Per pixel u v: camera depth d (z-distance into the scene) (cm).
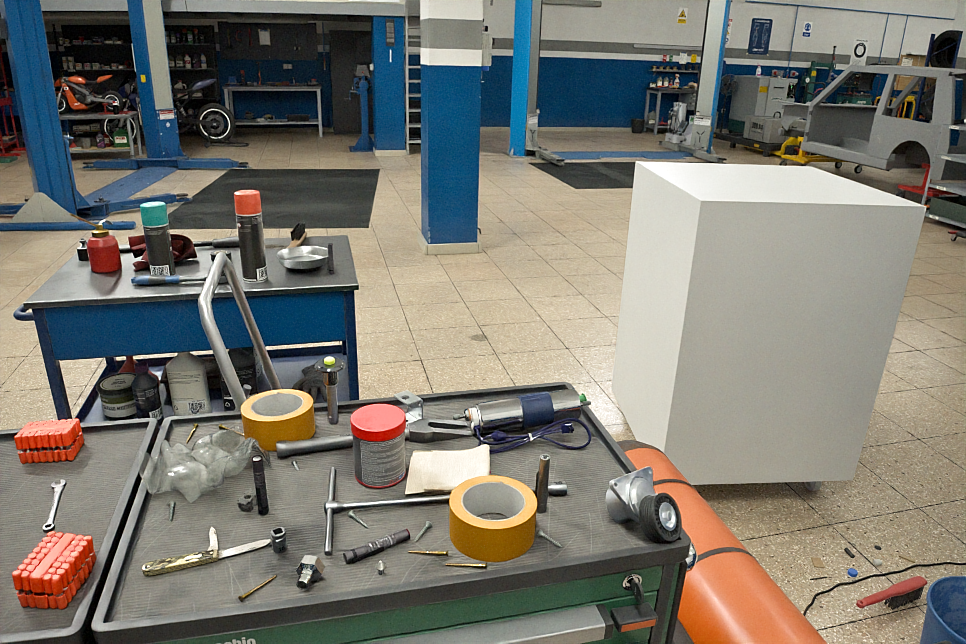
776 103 1326.7
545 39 1267.4
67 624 69.9
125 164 833.4
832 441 232.6
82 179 778.6
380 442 91.4
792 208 199.9
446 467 98.2
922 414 309.1
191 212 634.2
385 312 410.7
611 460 102.5
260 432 100.8
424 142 511.7
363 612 74.9
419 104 1130.3
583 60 1299.0
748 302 210.6
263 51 1159.6
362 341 370.0
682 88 1312.6
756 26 1354.7
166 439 103.3
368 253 524.5
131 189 717.5
